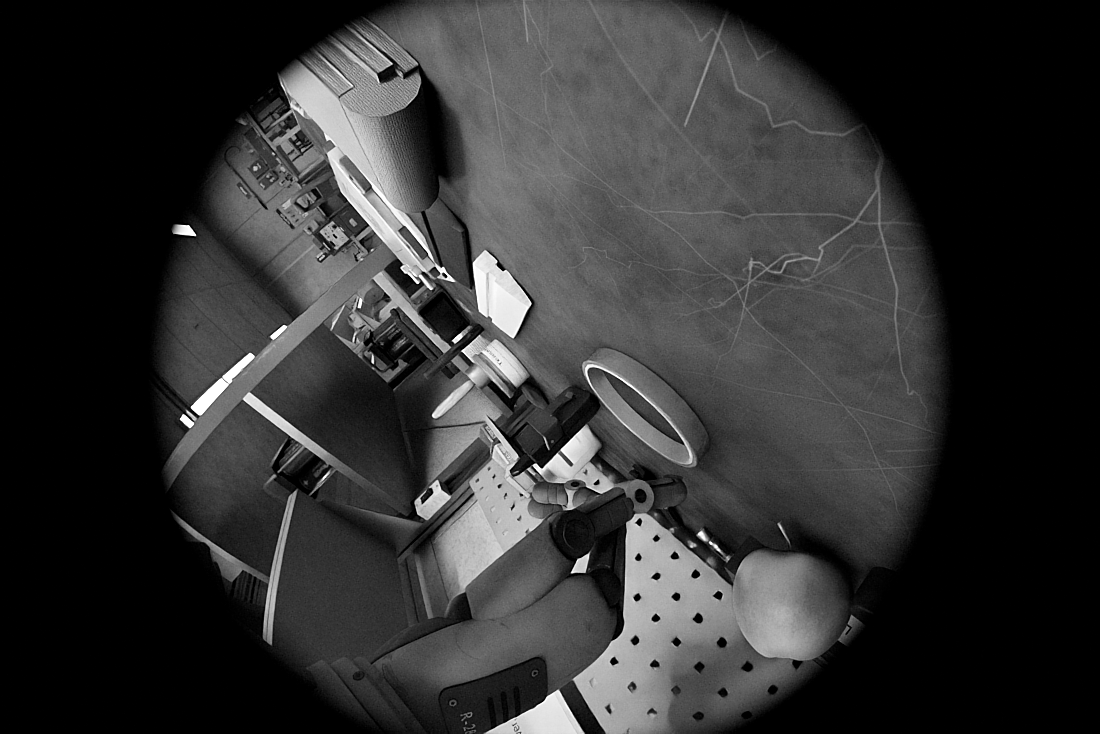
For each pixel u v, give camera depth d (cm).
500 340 52.7
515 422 88.8
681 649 37.8
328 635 44.0
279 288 721.2
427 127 14.2
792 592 14.0
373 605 57.3
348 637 46.8
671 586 43.8
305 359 104.8
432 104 13.6
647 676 37.5
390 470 96.2
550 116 9.2
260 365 63.8
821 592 13.5
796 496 14.5
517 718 40.1
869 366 7.1
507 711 11.2
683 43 5.2
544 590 13.5
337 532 65.5
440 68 11.1
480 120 12.0
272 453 114.1
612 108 7.5
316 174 692.6
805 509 14.7
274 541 85.1
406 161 14.6
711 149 6.5
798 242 6.5
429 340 87.1
